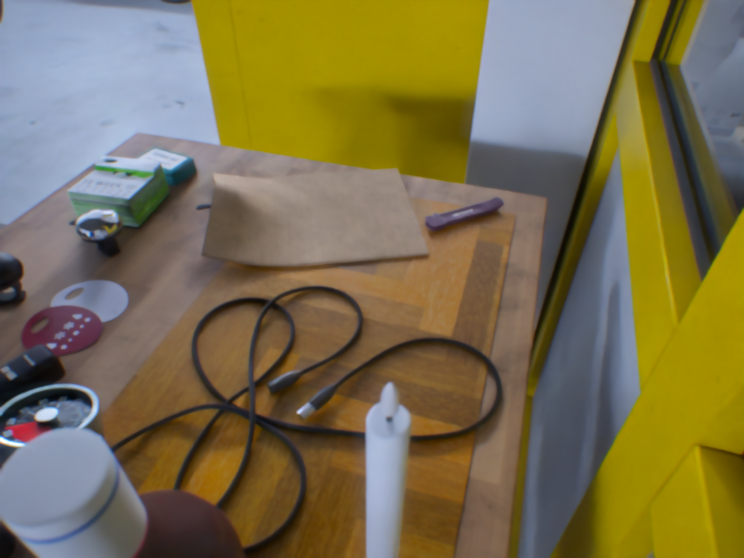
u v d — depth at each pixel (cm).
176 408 50.6
